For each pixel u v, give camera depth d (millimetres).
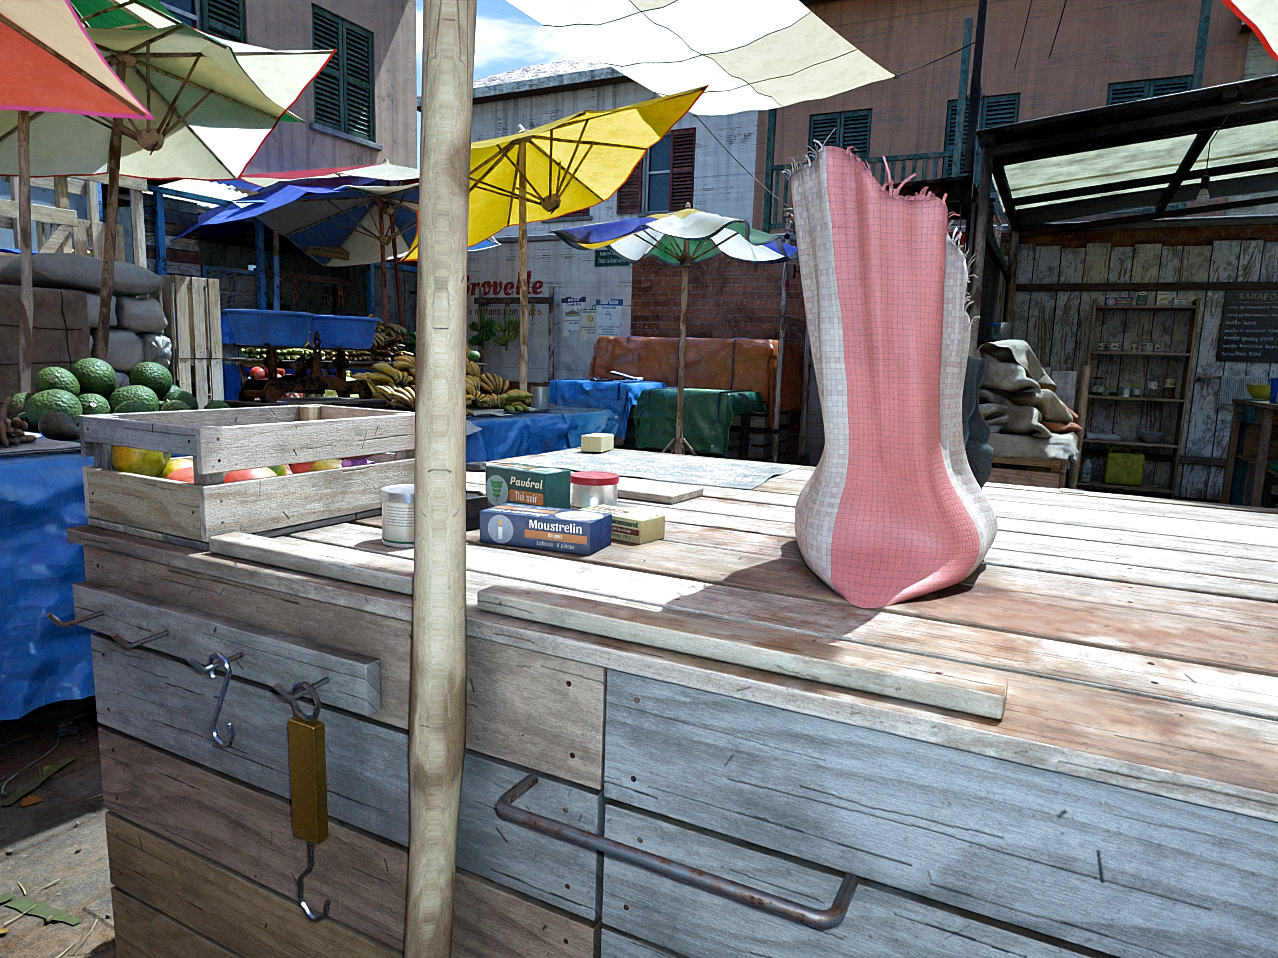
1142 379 6619
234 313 2865
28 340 3696
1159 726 609
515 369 9536
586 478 1395
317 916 915
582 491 1403
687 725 724
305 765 879
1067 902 594
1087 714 627
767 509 1454
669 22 3581
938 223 798
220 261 9188
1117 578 1046
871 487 959
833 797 668
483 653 822
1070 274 6764
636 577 977
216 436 1027
